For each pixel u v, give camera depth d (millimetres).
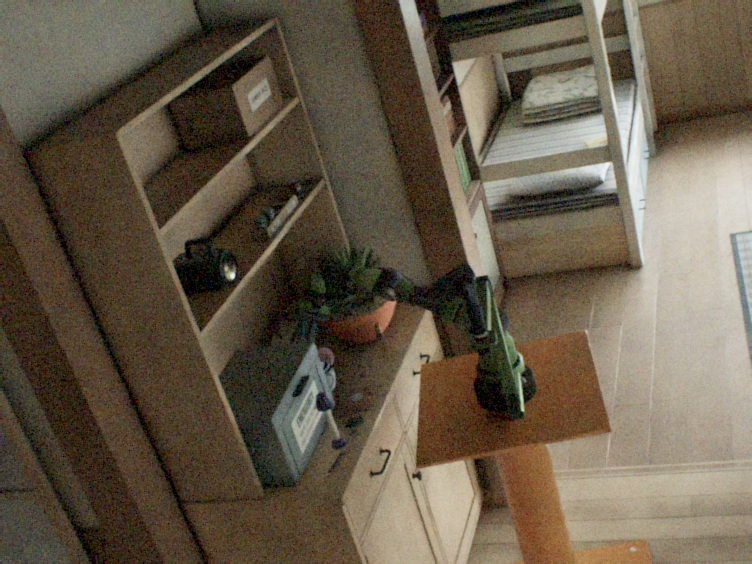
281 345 2825
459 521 3375
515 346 2928
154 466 2566
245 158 3222
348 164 3196
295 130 3132
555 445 3914
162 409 2501
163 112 2794
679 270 4878
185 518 2680
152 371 2448
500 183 5472
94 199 2245
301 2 2978
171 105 2797
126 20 2710
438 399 2791
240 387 2669
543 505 2790
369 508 2645
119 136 2155
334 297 3096
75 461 2463
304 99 3130
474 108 6169
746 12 6241
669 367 4163
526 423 2566
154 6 2853
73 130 2307
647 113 6164
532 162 4939
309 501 2497
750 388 3872
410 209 3210
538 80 6510
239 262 2725
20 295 2245
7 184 2178
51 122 2362
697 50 6442
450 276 2043
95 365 2391
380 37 2948
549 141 5855
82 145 2184
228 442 2490
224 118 2774
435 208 3169
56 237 2313
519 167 4972
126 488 2456
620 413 3976
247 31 2885
